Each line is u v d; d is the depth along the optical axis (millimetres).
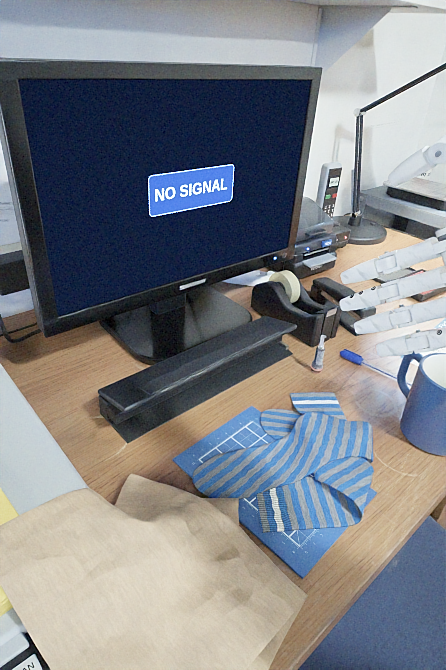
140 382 542
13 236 692
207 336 688
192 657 322
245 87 577
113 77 464
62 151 468
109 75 461
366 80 1090
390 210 1208
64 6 602
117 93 477
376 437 549
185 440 527
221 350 598
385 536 438
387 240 1119
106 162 504
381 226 1149
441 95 1298
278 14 836
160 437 529
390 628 643
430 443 521
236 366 646
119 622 325
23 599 311
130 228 563
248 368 643
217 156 598
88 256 543
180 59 746
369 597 676
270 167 670
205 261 672
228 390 607
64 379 606
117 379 613
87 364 636
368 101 1132
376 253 1043
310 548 419
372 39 1039
